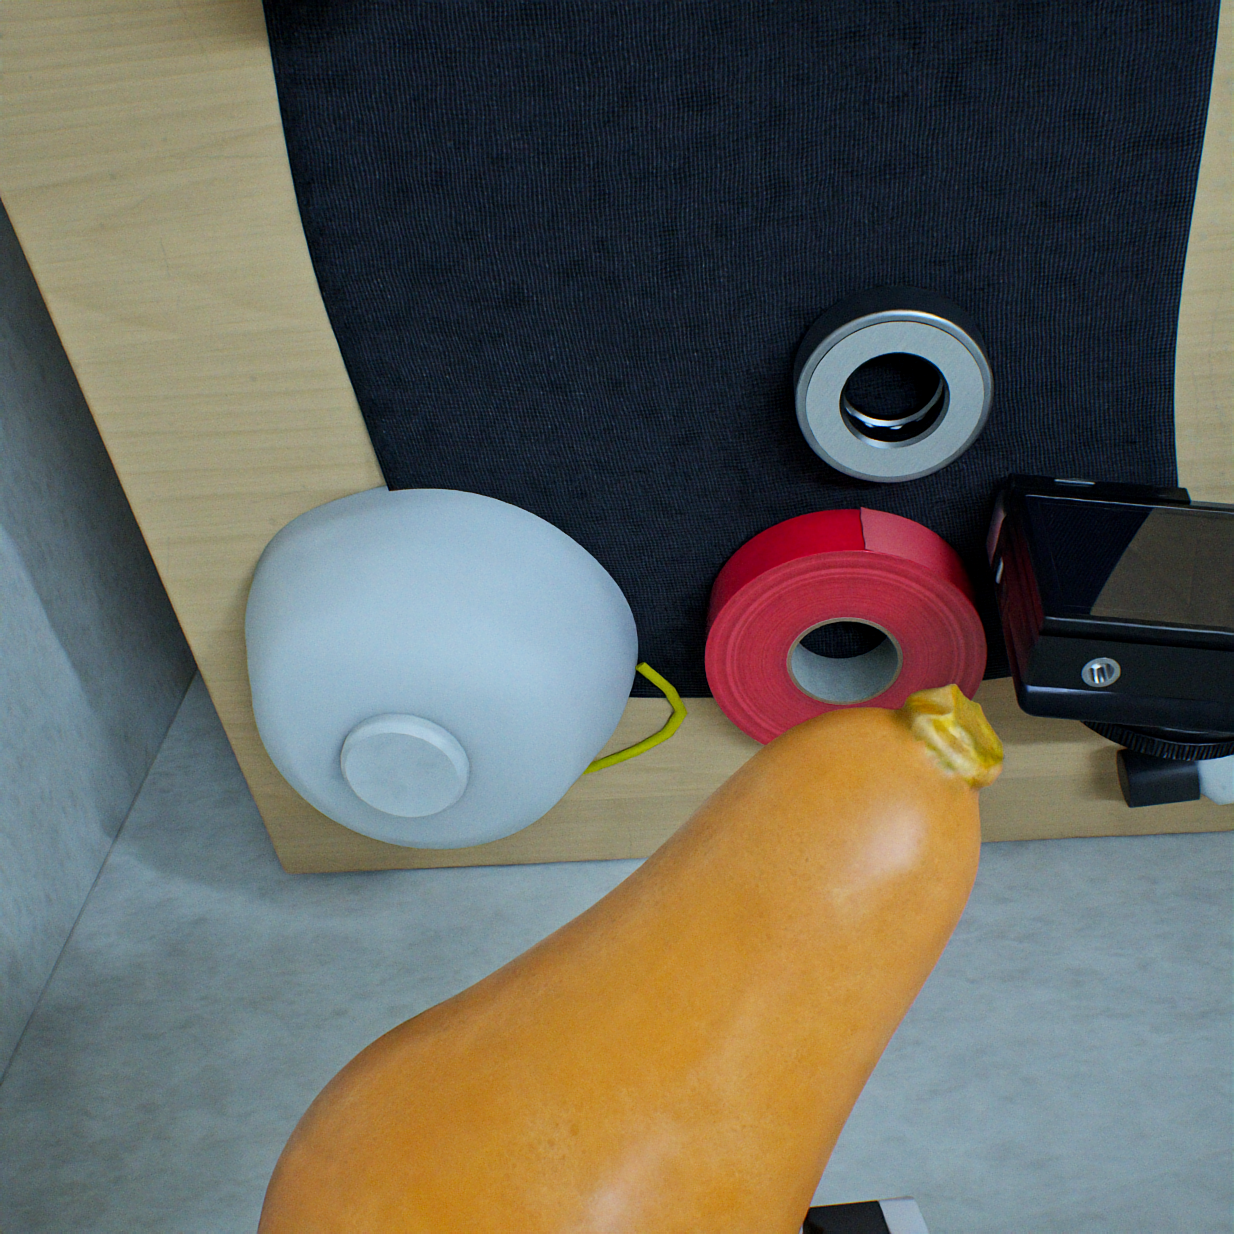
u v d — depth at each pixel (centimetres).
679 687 50.7
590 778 53.8
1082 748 51.0
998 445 44.5
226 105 40.8
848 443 42.9
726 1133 18.9
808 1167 19.6
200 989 55.0
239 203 42.4
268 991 54.5
